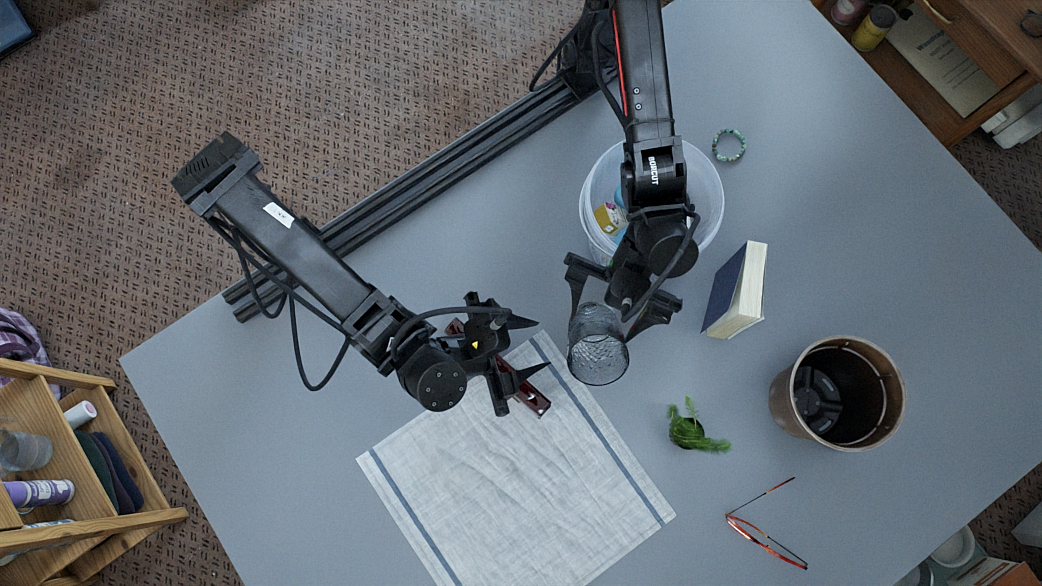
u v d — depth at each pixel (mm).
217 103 2115
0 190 2058
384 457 1080
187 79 2136
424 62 2137
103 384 1850
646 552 1041
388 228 1170
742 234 1158
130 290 1977
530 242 1160
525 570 1037
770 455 1072
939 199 1168
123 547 1734
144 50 2164
